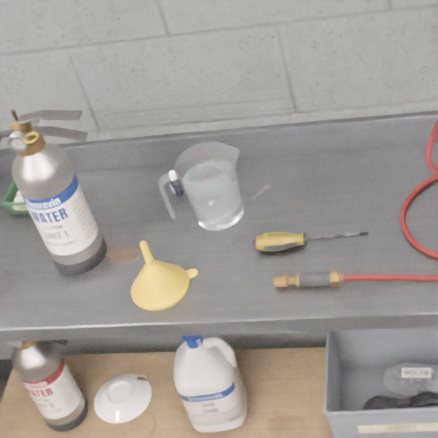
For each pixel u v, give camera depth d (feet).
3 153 7.383
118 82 6.850
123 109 7.014
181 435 7.889
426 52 6.329
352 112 6.748
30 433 8.247
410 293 5.831
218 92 6.789
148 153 7.174
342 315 5.828
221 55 6.569
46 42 6.697
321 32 6.334
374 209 6.400
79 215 6.322
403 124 6.663
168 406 8.125
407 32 6.245
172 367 8.412
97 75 6.833
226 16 6.351
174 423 7.989
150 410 8.137
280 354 8.250
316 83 6.620
